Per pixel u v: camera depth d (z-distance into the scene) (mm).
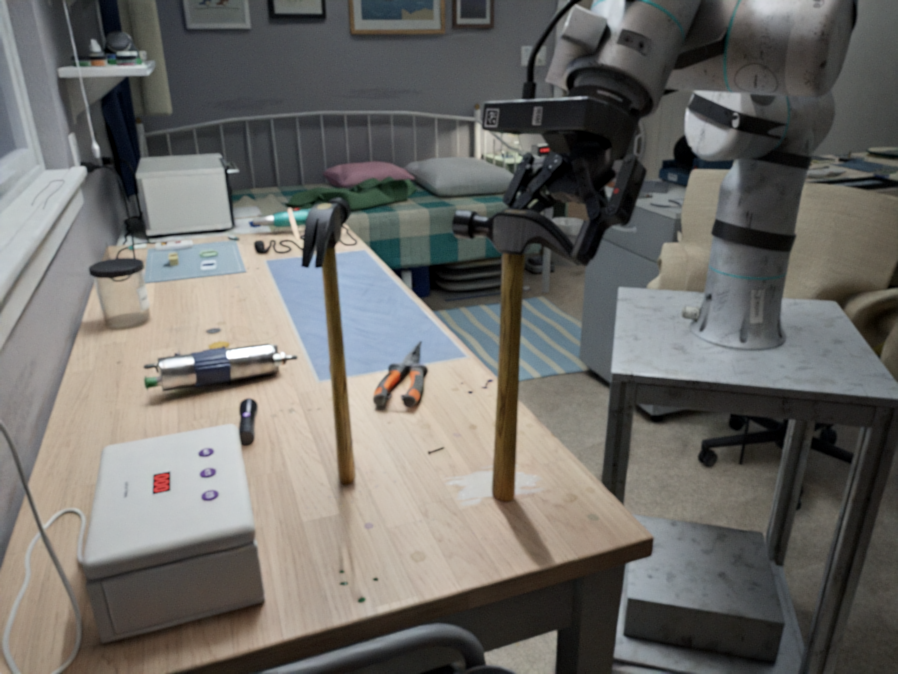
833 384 1038
